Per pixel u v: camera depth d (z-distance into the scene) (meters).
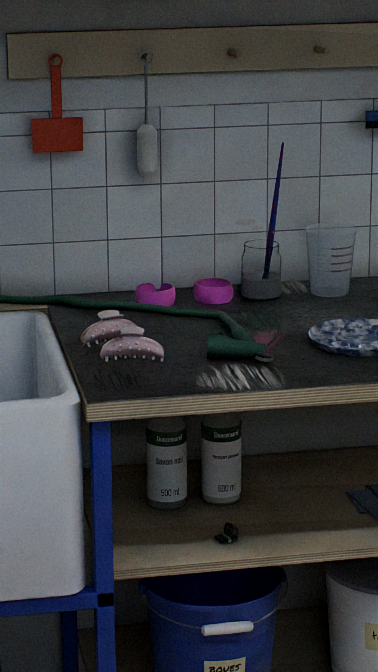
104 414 2.537
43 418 2.533
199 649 2.874
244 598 3.072
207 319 2.926
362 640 2.993
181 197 3.064
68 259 3.058
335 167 3.103
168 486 2.970
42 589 2.618
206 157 3.050
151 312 2.968
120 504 3.011
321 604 3.394
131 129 3.008
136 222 3.061
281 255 3.134
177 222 3.076
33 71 2.945
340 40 3.034
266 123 3.052
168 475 2.964
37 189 3.008
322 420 3.272
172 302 3.007
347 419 3.282
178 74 3.013
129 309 2.976
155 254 3.087
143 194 3.048
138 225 3.064
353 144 3.096
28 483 2.560
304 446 3.281
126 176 3.032
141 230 3.068
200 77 3.022
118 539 2.868
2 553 2.586
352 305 3.002
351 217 3.138
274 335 2.836
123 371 2.661
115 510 2.986
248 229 3.107
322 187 3.110
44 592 2.620
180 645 2.885
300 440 3.276
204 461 2.994
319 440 3.284
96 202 3.036
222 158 3.056
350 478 3.121
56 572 2.613
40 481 2.563
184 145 3.035
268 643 2.938
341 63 3.048
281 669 3.118
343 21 3.041
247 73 3.036
